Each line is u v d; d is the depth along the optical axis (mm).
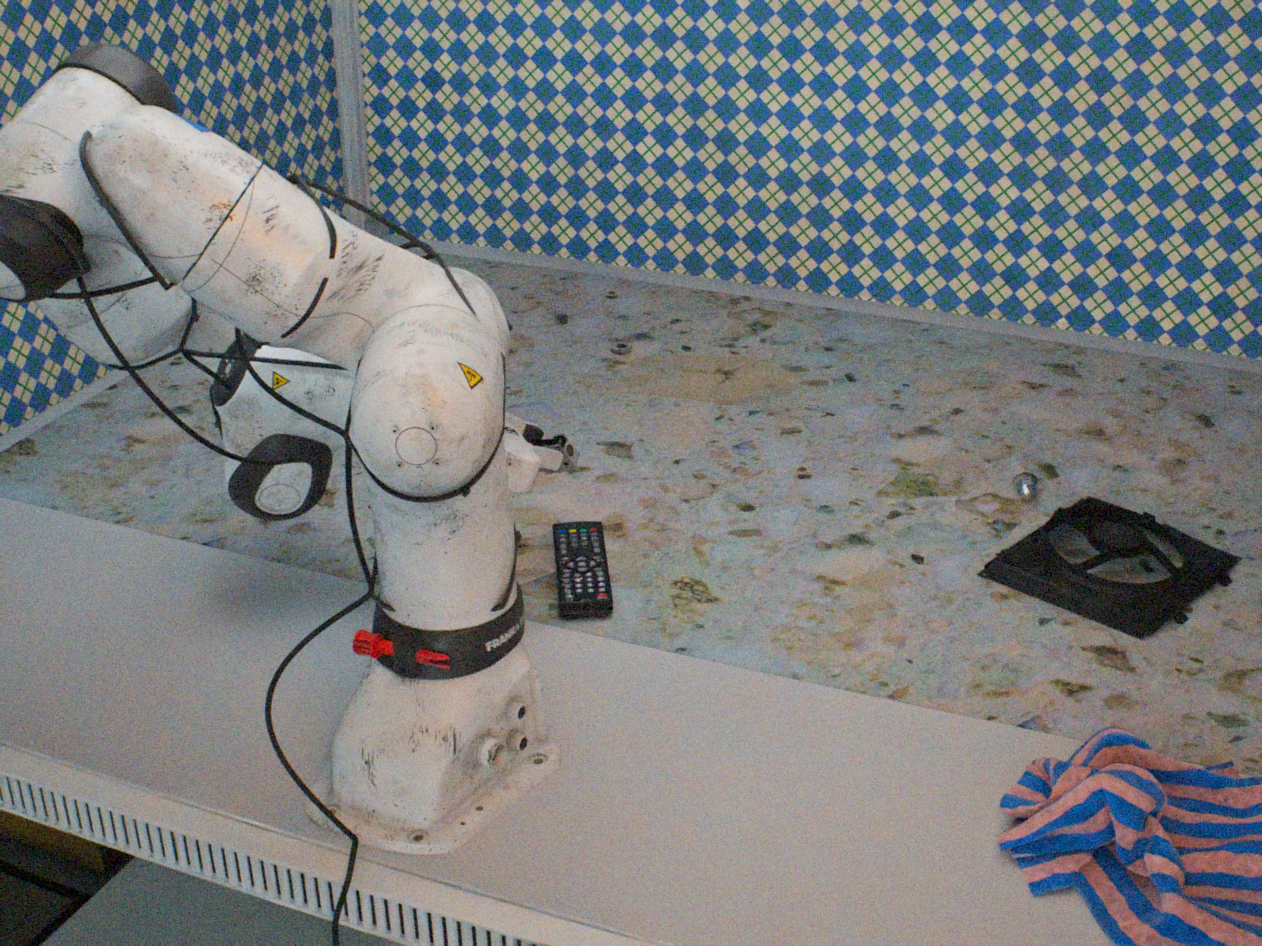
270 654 1589
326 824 1355
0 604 1667
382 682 1370
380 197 2646
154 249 1229
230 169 1231
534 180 2528
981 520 1815
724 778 1418
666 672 1561
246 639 1612
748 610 1655
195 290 1249
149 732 1474
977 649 1589
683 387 2129
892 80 2258
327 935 2236
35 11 1949
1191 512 1826
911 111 2264
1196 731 1464
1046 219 2249
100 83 1289
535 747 1440
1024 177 2239
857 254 2375
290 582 1708
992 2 2164
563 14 2405
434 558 1328
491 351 1290
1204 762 1423
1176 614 1626
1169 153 2150
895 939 1238
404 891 1294
